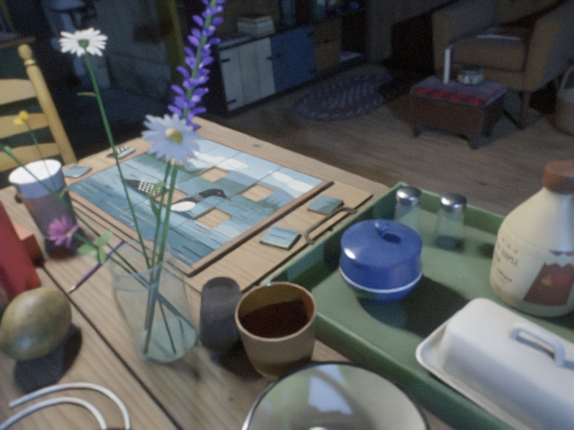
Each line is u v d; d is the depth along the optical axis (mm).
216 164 915
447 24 2688
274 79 3381
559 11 2403
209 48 3016
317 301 573
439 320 530
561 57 2537
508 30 2766
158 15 3104
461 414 410
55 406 485
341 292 583
